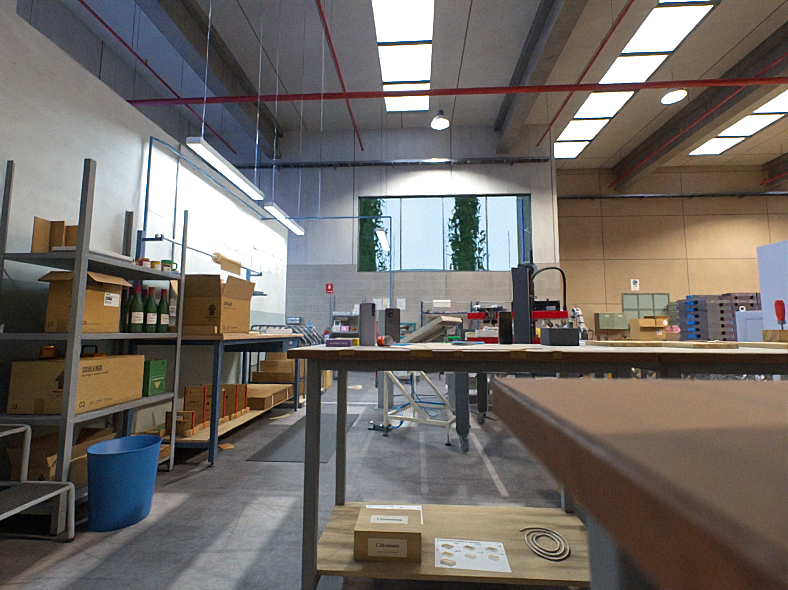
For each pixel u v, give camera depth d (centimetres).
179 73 733.6
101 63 647.9
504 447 289.6
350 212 914.2
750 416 16.3
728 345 125.4
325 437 313.3
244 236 438.0
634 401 19.7
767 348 130.4
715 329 590.3
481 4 576.2
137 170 270.0
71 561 145.0
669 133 905.9
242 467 245.2
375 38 644.0
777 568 6.3
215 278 257.5
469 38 643.2
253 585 131.8
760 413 16.9
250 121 770.9
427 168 913.7
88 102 229.7
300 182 929.8
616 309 1104.7
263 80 753.2
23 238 191.5
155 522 174.7
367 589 129.9
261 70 724.2
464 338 475.1
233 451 277.6
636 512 10.2
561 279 1123.2
